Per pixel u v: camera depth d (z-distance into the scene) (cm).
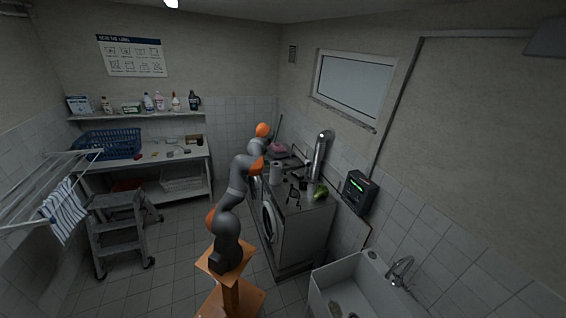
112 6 199.0
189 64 248.8
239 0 132.4
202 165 323.9
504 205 84.8
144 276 201.9
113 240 233.3
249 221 274.1
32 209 159.6
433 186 110.8
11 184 145.1
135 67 229.2
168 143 267.7
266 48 274.7
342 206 189.5
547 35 66.1
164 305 181.9
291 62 250.6
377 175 145.8
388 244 143.9
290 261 206.0
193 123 285.5
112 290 188.9
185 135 280.7
